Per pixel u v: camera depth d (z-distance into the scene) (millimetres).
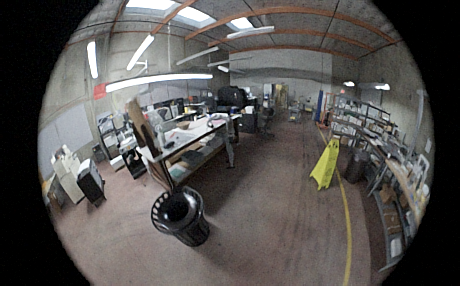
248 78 9928
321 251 837
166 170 1422
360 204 1203
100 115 2514
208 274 776
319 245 922
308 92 7975
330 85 6685
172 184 1547
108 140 2316
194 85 7248
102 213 1064
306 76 7423
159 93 5186
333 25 2179
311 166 2413
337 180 1883
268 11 2640
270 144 3479
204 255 994
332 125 3331
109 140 2351
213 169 2522
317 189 1794
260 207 1639
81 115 1701
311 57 6385
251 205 1685
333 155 1543
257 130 4579
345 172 1881
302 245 1000
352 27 1455
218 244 1142
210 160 2324
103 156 2770
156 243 1012
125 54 2603
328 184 1741
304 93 8191
